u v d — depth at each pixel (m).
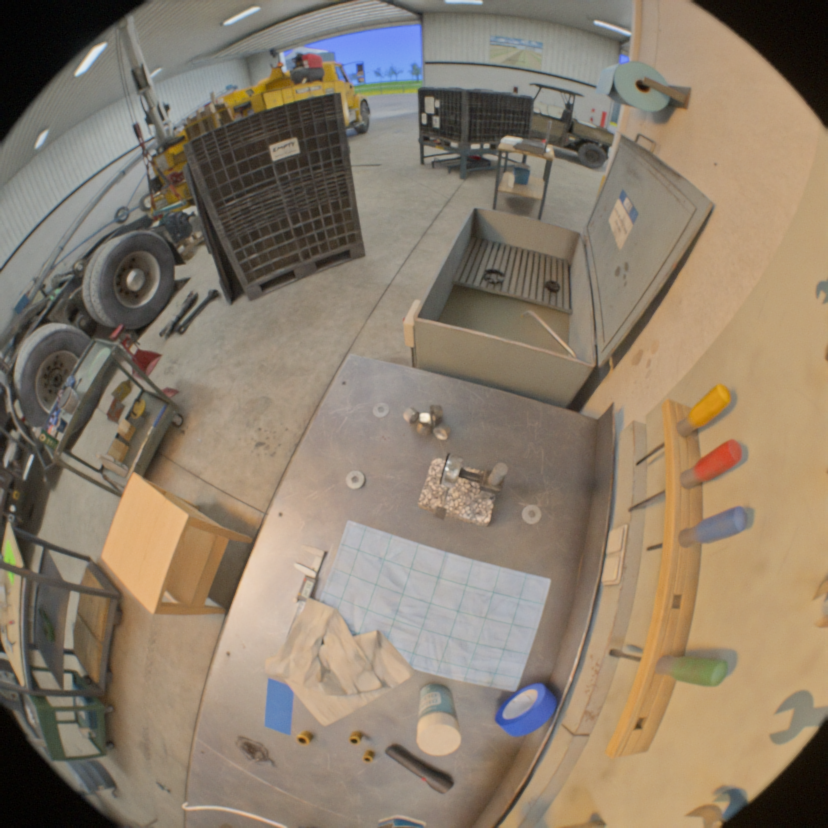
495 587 0.583
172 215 2.533
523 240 1.345
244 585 0.585
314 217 2.122
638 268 0.603
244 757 0.354
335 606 0.571
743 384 0.253
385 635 0.542
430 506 0.633
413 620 0.557
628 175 0.661
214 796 0.241
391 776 0.366
